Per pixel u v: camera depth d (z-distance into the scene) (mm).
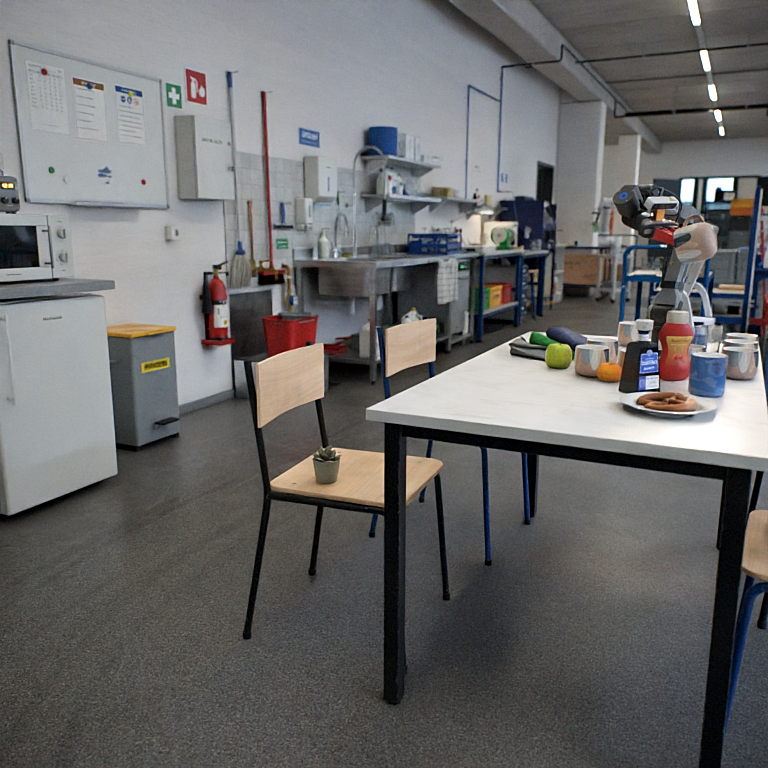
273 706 1764
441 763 1580
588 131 12312
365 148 5940
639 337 1743
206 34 4414
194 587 2343
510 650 2001
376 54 6380
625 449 1383
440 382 1894
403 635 1751
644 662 1952
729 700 1532
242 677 1877
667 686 1851
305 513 2952
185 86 4286
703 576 2437
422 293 6843
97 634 2074
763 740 1662
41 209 3493
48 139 3480
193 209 4446
